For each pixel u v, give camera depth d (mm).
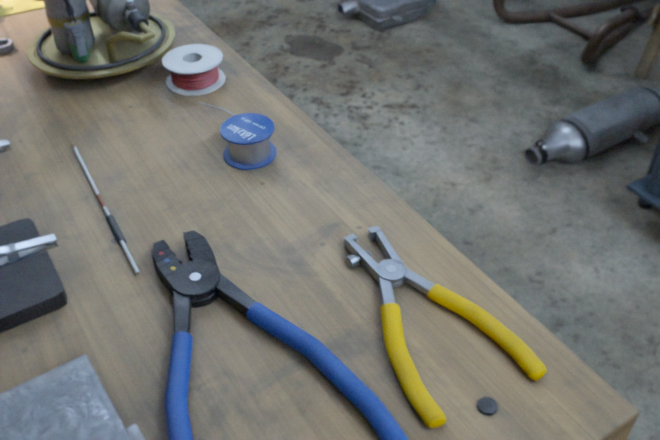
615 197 1956
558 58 2557
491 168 2063
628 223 1873
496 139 2174
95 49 690
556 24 2764
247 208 535
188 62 658
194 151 592
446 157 2107
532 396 405
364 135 2200
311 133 609
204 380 417
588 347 1564
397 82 2440
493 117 2267
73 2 651
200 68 649
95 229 519
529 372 410
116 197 547
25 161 585
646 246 1806
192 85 659
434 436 386
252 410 401
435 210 1924
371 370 421
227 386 413
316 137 605
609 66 2509
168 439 387
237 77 684
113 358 430
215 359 428
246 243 506
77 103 653
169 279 461
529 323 446
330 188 552
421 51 2607
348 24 2783
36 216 531
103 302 464
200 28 765
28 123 629
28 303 448
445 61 2548
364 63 2544
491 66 2517
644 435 1394
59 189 556
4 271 470
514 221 1886
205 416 398
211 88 665
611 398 403
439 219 1896
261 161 576
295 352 431
